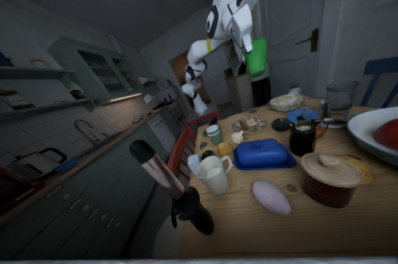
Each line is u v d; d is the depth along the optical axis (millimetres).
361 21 531
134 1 1621
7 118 777
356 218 177
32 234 510
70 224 623
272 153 293
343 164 179
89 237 674
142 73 2805
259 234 205
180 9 2209
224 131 602
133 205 991
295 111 432
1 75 816
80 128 1208
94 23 1674
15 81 908
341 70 675
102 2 1440
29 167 696
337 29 613
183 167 1503
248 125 527
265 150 306
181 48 2955
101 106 1511
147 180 1238
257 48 324
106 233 755
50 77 1092
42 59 1109
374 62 429
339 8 576
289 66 1069
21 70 854
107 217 789
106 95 1377
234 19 296
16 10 1050
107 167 895
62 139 1048
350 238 163
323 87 798
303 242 177
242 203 261
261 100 1418
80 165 726
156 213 1054
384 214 170
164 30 2656
